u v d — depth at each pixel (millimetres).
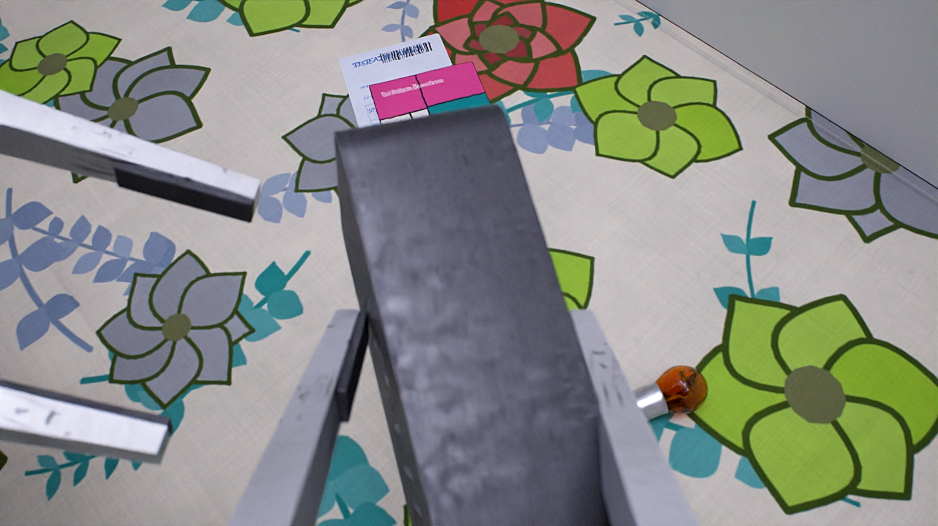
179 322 360
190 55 459
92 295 371
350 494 313
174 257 380
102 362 351
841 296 351
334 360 136
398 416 134
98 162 154
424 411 118
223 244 383
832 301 350
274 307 362
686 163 396
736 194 384
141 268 378
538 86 431
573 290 359
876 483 305
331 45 457
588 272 364
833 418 320
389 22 465
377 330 139
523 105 423
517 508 116
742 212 378
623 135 408
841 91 388
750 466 311
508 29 457
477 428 119
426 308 124
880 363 332
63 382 347
